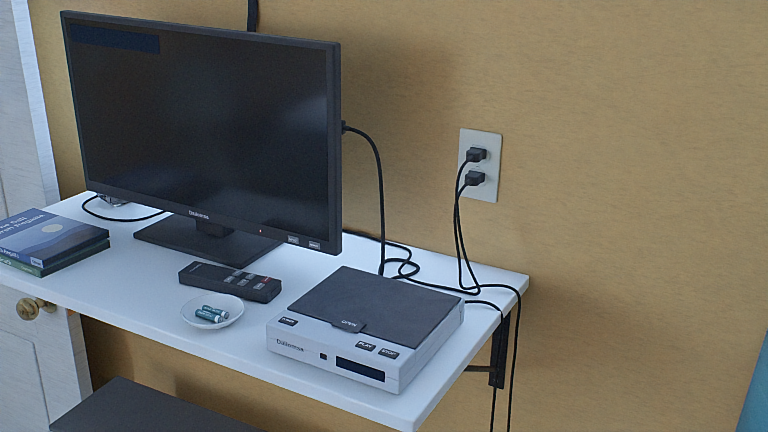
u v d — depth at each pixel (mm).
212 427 1505
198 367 1710
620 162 1081
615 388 1212
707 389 1136
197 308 1089
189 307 1082
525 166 1154
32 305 1630
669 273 1103
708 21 963
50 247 1218
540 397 1288
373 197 1312
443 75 1168
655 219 1085
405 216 1293
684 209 1060
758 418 1028
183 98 1202
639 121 1048
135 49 1214
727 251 1052
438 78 1174
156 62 1203
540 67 1090
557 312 1215
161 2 1391
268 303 1120
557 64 1076
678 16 978
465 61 1142
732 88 977
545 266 1197
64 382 1768
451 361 989
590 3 1026
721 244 1052
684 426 1176
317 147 1107
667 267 1101
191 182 1258
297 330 969
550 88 1093
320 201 1139
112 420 1522
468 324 1074
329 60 1046
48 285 1160
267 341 993
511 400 1248
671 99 1018
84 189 1687
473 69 1141
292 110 1105
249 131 1159
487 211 1213
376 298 1045
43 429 1896
